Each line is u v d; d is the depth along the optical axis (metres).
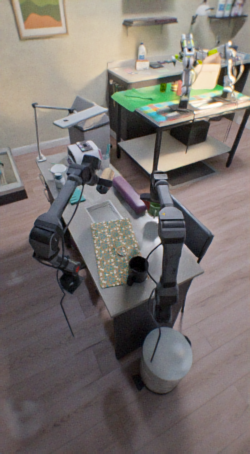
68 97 3.207
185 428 1.331
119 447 1.279
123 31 2.993
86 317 1.769
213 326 1.716
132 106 2.464
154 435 1.311
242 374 1.508
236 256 2.141
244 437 1.303
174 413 1.377
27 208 2.611
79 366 1.547
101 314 1.784
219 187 2.839
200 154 2.916
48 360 1.573
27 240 2.293
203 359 1.569
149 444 1.286
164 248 0.790
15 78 2.809
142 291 1.081
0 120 3.023
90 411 1.386
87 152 1.750
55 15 2.596
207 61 2.709
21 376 1.511
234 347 1.618
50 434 1.318
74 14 2.670
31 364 1.558
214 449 1.270
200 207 2.597
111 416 1.370
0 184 2.618
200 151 2.966
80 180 0.854
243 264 2.081
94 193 1.573
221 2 3.124
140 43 3.172
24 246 2.242
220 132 3.832
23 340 1.661
